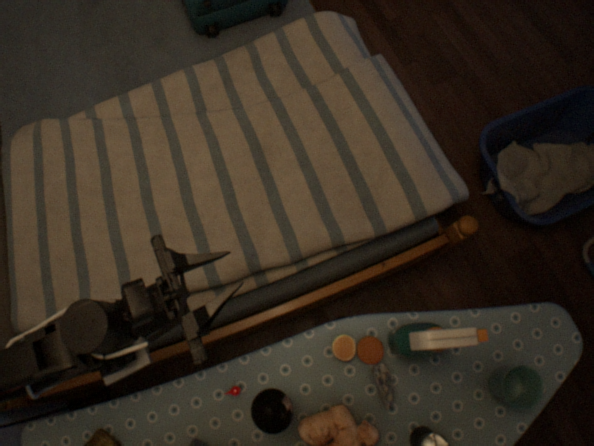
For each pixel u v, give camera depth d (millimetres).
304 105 1391
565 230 1508
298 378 727
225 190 1271
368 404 686
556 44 1946
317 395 706
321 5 2259
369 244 1225
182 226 1229
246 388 728
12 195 1342
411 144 1275
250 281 1181
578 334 685
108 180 1334
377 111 1341
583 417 1148
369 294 1505
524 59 1931
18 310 1137
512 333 710
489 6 2116
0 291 1294
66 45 1779
